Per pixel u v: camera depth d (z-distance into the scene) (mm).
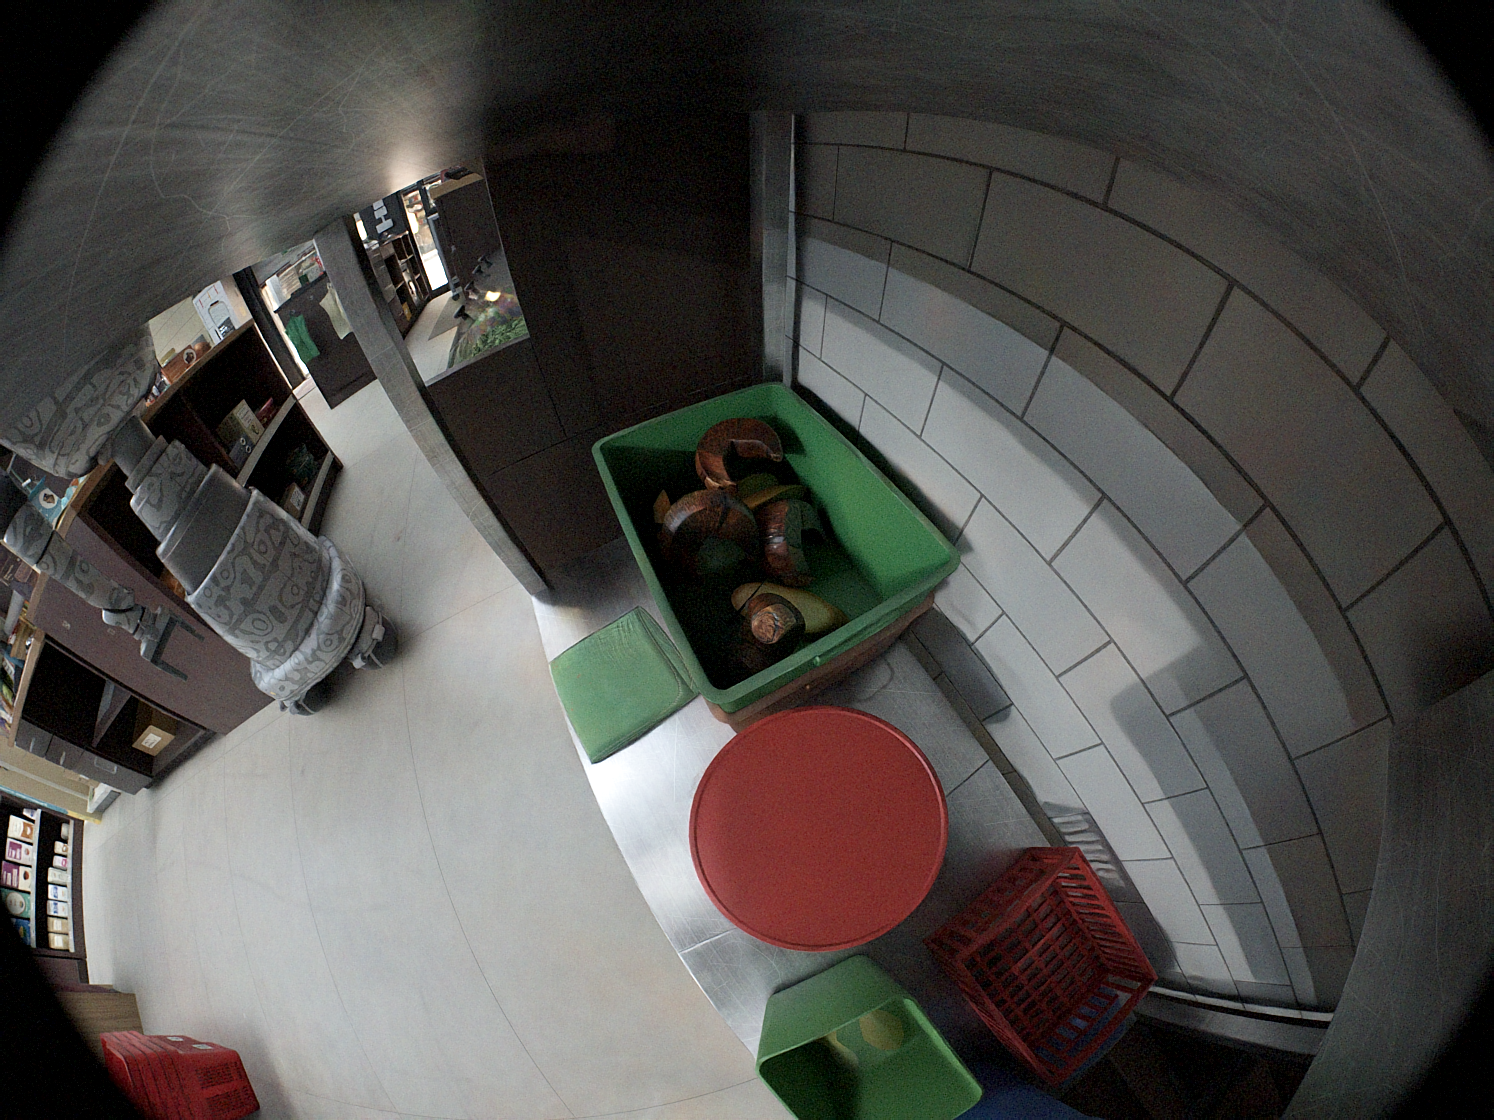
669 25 52
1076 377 238
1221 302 109
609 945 478
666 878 403
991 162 185
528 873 538
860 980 268
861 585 550
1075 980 263
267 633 405
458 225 626
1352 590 72
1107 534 269
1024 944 319
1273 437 112
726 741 510
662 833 437
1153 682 256
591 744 487
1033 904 356
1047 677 389
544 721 717
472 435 452
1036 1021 236
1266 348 94
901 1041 252
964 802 455
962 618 500
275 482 947
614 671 545
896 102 166
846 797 309
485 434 464
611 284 413
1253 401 117
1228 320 110
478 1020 313
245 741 499
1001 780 467
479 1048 267
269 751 518
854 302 417
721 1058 352
